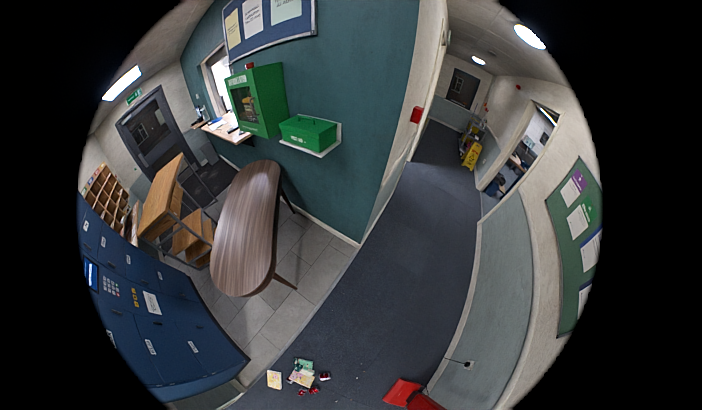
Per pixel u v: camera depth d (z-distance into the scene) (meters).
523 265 0.624
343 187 1.020
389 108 0.487
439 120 4.002
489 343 0.510
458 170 2.507
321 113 0.674
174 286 0.803
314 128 0.617
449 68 2.494
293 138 0.690
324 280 1.409
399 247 1.613
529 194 0.777
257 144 1.277
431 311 1.186
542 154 0.550
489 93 2.075
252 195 1.030
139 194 1.255
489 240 1.328
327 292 1.339
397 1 0.132
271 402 0.576
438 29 0.359
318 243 1.635
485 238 1.435
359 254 1.571
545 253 0.405
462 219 1.830
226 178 2.243
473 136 2.595
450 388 0.445
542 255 0.433
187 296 0.890
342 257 1.550
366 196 0.950
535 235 0.579
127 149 0.698
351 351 1.009
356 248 1.609
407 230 1.736
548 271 0.312
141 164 1.133
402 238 1.677
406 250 1.591
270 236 0.851
